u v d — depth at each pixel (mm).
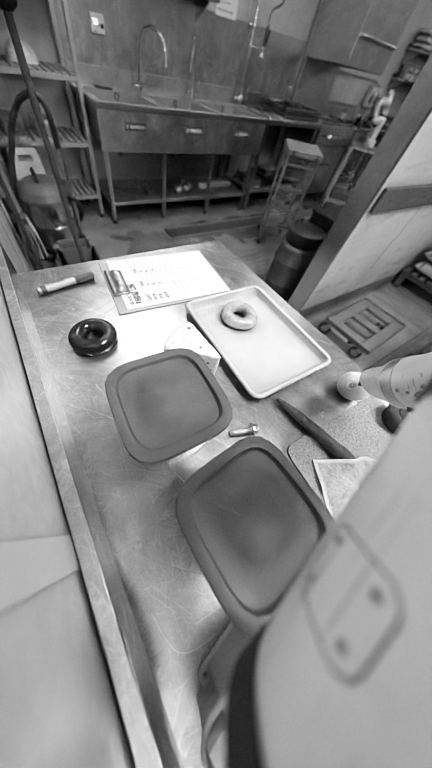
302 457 400
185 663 252
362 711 57
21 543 151
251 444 264
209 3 2173
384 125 3948
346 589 74
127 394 284
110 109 1867
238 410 438
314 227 1815
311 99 3255
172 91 2475
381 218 1484
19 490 182
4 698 98
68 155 2441
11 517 157
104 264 629
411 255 2398
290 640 83
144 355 479
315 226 1835
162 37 1981
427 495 69
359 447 427
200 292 618
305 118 2844
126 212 2738
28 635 126
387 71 3589
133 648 217
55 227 1826
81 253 1088
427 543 63
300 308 1893
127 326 518
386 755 52
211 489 237
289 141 2265
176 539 313
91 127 2220
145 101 2195
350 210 1354
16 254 965
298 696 70
